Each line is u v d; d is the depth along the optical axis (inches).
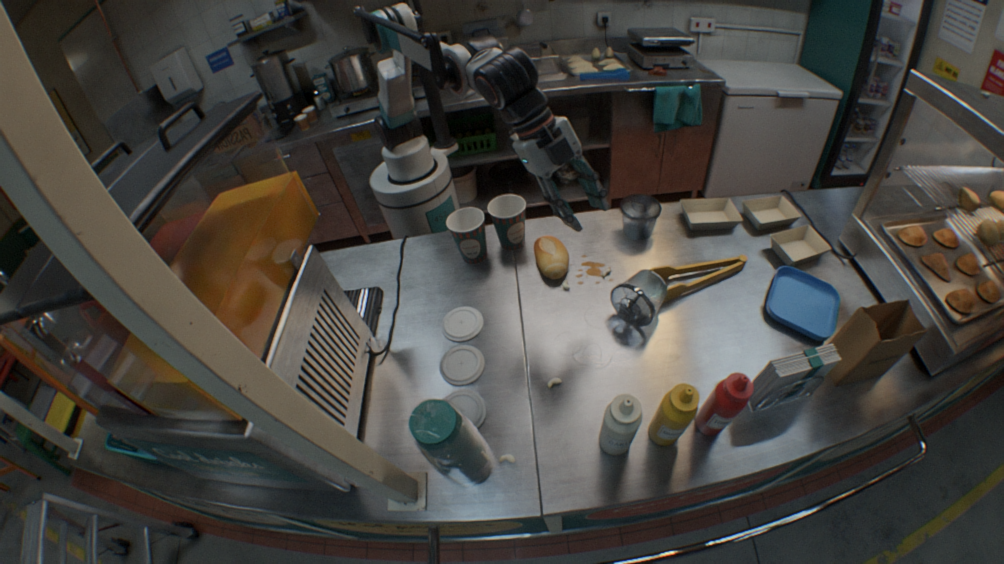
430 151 49.33
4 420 60.07
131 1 55.65
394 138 44.17
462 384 28.82
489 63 18.94
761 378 22.77
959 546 27.35
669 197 97.62
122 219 6.43
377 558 48.75
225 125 16.06
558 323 31.79
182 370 8.98
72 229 4.98
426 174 49.43
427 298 35.62
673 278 33.29
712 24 77.80
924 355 21.69
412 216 50.95
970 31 37.21
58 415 45.94
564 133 21.50
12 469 46.14
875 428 20.36
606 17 77.42
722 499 42.07
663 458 23.00
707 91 70.49
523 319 32.56
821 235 33.94
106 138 82.30
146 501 54.13
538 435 25.53
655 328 30.06
